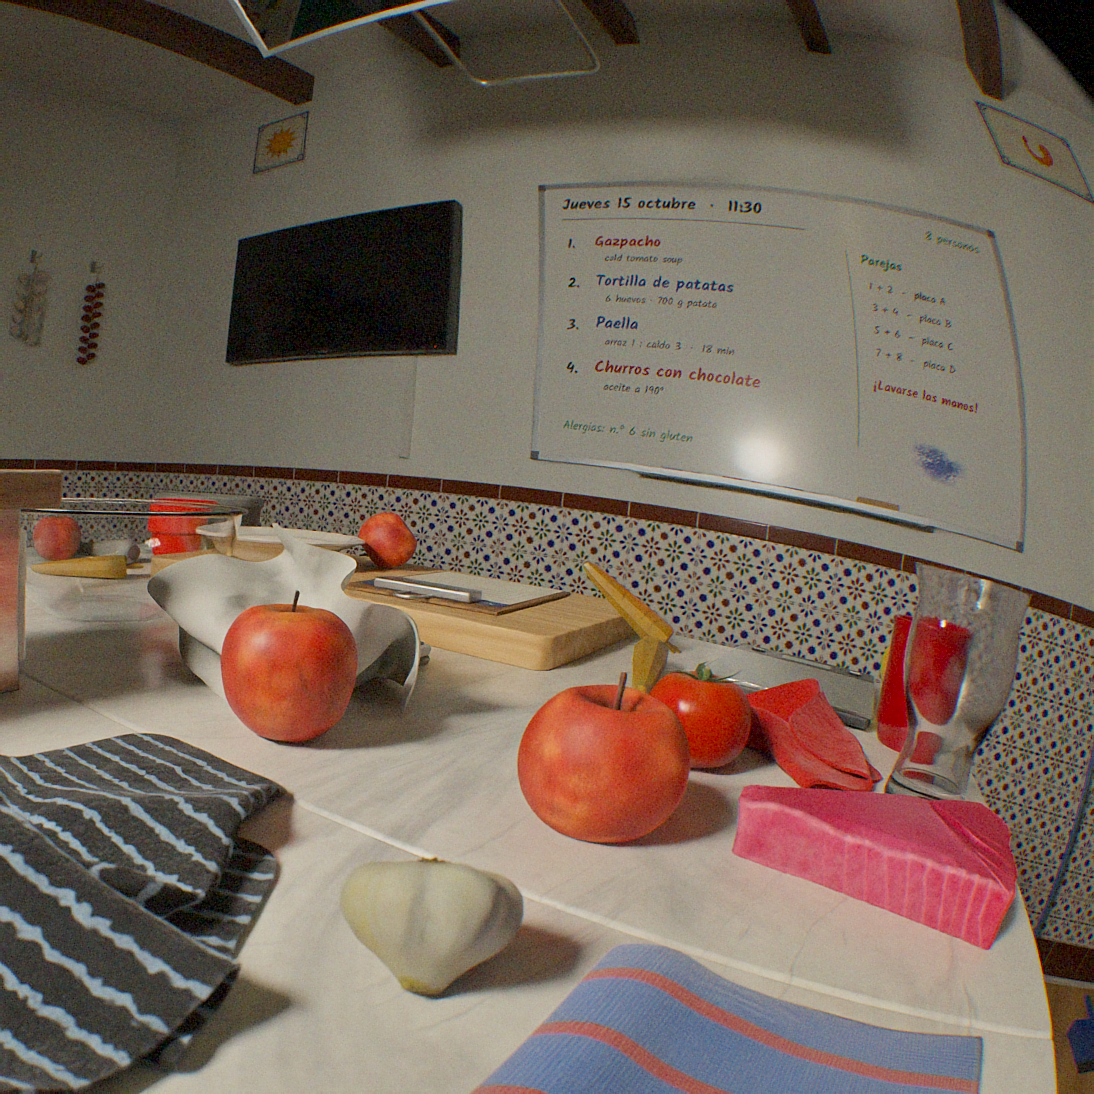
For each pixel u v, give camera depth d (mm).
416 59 1901
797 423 1438
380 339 2177
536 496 1986
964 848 183
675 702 348
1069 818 906
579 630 599
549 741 270
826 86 991
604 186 1619
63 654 504
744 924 204
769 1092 116
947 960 152
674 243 1539
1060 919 873
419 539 2280
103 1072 131
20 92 2101
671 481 1723
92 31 1747
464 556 2182
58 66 2006
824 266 1257
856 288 1211
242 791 269
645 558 1803
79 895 170
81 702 408
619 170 1585
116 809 244
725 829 281
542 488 1985
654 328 1651
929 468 1194
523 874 248
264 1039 158
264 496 2693
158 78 2219
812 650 1507
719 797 318
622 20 1241
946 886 172
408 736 391
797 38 956
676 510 1714
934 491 1196
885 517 1314
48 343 2678
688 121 1375
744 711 336
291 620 344
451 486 2167
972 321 977
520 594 745
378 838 276
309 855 257
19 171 2281
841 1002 150
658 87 1387
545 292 1842
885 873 199
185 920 205
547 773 267
